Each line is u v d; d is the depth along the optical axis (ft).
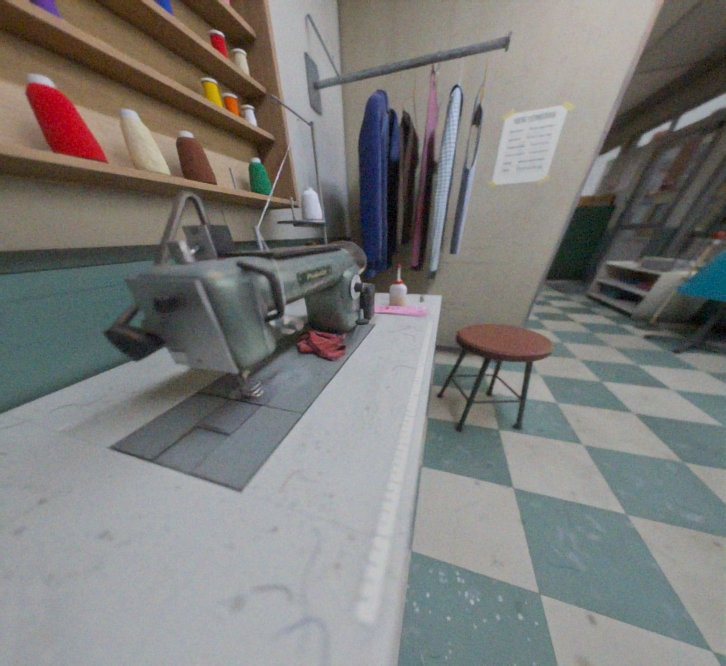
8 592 0.545
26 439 0.974
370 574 0.552
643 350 5.825
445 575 2.115
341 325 1.836
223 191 1.652
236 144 2.061
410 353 1.571
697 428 3.551
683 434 3.457
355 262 1.888
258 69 1.940
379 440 0.915
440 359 5.717
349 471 0.798
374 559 0.577
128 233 1.501
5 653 0.463
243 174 2.176
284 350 1.666
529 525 2.453
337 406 1.104
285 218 2.888
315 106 3.041
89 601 0.527
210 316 0.731
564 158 3.382
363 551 0.595
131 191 1.448
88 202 1.316
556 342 6.381
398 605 0.507
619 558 2.187
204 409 1.111
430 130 2.682
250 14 1.777
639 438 3.416
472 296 4.814
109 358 1.511
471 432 3.611
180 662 0.447
